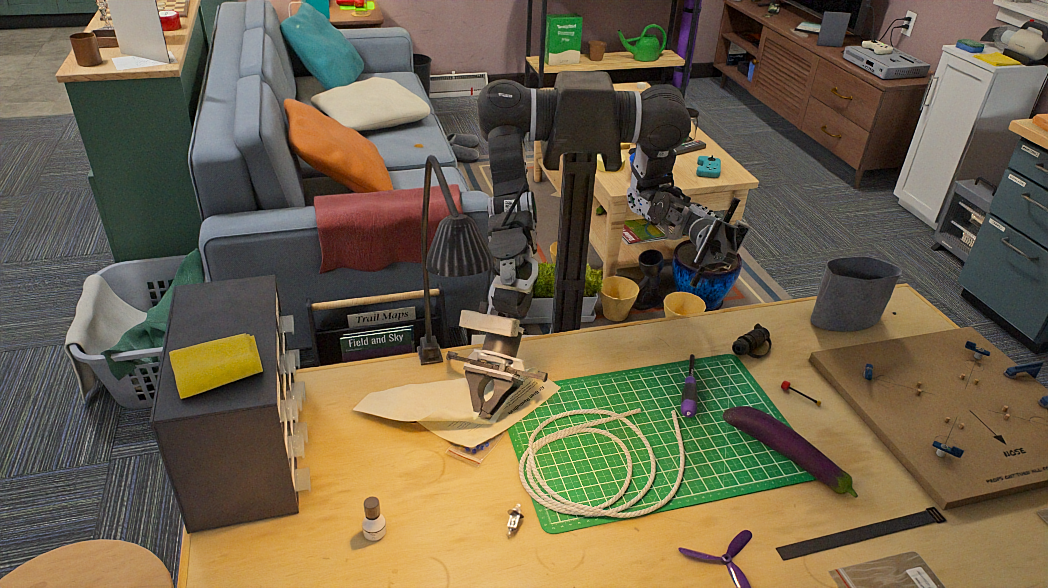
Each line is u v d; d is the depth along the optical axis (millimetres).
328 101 3206
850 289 1401
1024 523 1092
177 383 939
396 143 3081
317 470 1122
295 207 2300
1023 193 2703
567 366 1337
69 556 1283
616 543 1037
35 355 2601
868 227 3568
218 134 2274
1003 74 3131
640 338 1411
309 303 2201
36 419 2356
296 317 2370
